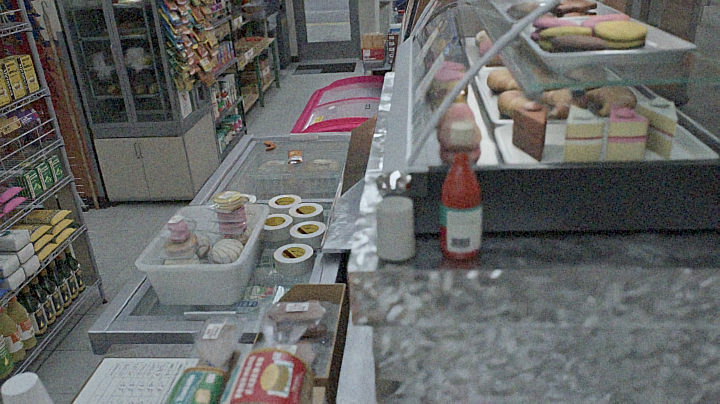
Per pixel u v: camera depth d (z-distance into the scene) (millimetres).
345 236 2050
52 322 2937
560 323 925
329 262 1984
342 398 1242
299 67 8804
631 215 959
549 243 958
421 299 927
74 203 3186
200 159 4690
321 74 8343
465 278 905
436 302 926
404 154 1023
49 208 3211
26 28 2763
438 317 937
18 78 2725
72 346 3068
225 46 5462
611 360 958
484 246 961
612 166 928
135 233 4192
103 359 1574
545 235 982
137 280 1951
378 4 4286
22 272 2677
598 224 970
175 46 4047
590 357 957
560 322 924
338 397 1245
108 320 1756
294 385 971
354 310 946
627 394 981
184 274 1756
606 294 896
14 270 2632
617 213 960
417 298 926
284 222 2178
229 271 1741
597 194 949
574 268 888
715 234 955
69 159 4463
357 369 1319
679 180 929
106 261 3853
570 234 981
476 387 1000
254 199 2380
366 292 928
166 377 1494
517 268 897
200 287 1778
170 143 4347
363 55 3921
